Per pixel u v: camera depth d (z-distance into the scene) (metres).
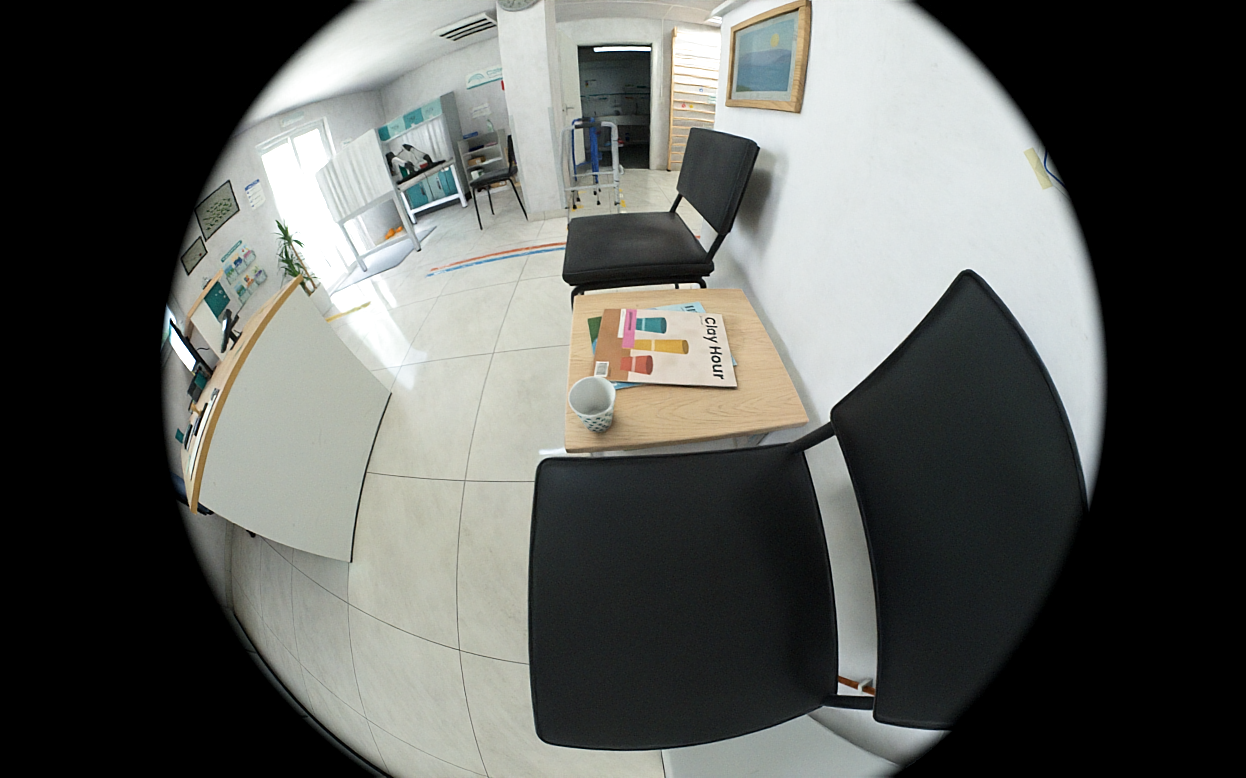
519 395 1.019
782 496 0.331
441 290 1.519
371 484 0.754
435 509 0.736
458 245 1.959
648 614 0.251
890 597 0.142
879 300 0.296
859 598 0.285
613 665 0.207
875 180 0.230
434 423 0.937
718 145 0.523
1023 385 0.059
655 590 0.269
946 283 0.173
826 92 0.220
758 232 0.617
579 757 0.259
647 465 0.366
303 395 0.500
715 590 0.267
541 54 0.932
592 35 1.566
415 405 0.986
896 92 0.103
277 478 0.326
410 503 0.736
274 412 0.359
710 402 0.484
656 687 0.189
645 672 0.203
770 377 0.516
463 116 2.187
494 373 1.086
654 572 0.281
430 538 0.673
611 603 0.257
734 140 0.457
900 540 0.160
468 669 0.423
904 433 0.186
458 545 0.674
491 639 0.505
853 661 0.225
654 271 0.681
